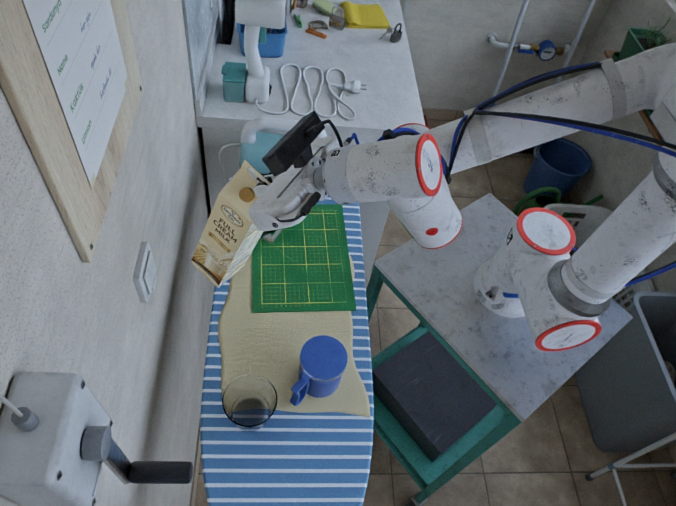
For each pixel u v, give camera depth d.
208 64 1.455
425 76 2.711
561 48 2.523
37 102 0.466
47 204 0.522
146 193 0.915
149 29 0.878
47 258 0.528
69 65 0.529
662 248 0.741
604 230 0.789
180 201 1.235
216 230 0.871
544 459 1.854
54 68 0.494
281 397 0.976
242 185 0.810
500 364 1.050
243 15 1.238
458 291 1.146
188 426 1.504
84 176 0.590
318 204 1.269
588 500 1.785
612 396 1.809
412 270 1.165
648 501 1.805
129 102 0.749
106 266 0.716
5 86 0.420
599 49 2.487
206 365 0.997
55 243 0.546
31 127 0.458
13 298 0.461
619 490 1.656
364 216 1.739
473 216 1.286
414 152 0.623
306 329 1.067
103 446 0.478
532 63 2.662
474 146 0.752
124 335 0.817
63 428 0.440
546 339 0.926
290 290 1.114
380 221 1.762
